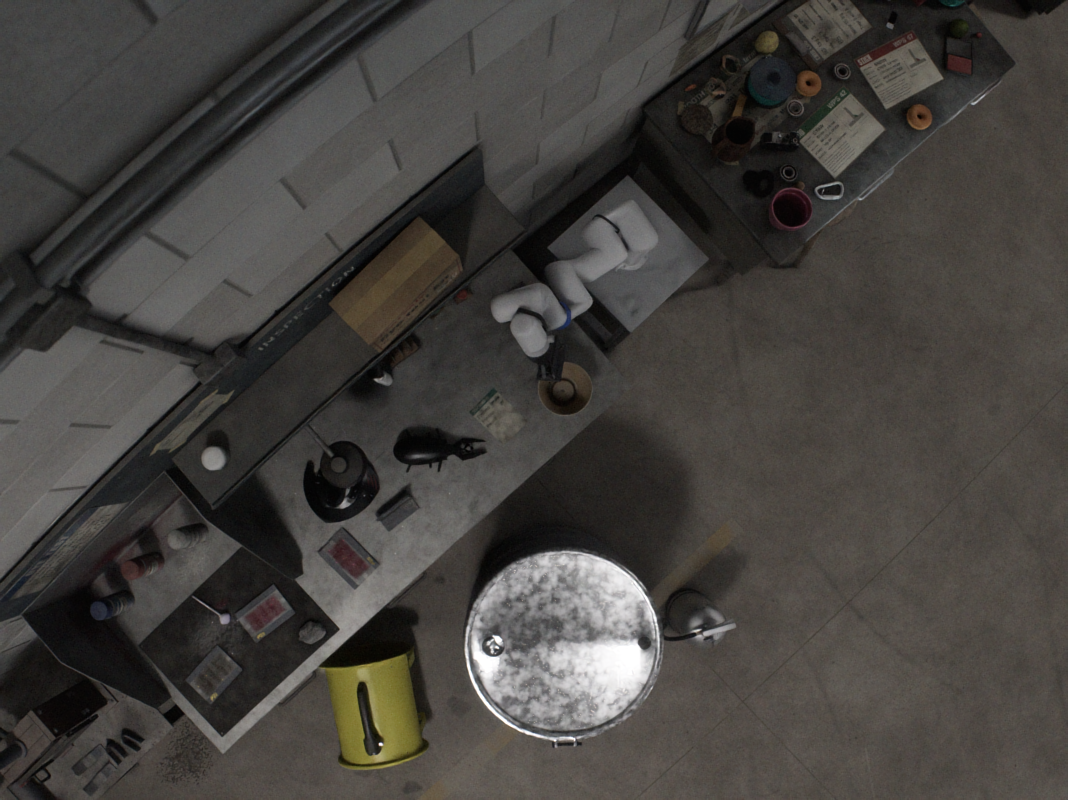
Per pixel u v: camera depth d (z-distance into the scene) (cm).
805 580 393.7
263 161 133.5
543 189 311.4
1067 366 417.0
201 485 224.6
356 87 136.5
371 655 353.4
